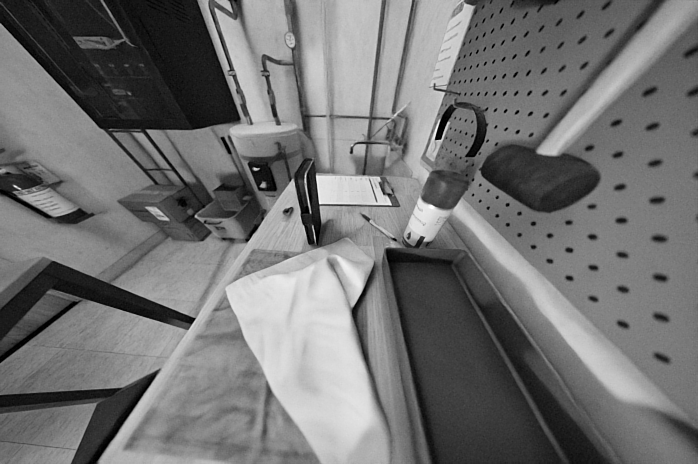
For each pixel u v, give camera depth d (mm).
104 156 1017
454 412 157
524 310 229
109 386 684
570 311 180
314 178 287
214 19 600
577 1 169
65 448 552
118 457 130
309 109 1008
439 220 260
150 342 820
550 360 195
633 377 135
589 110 131
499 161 195
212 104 827
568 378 177
